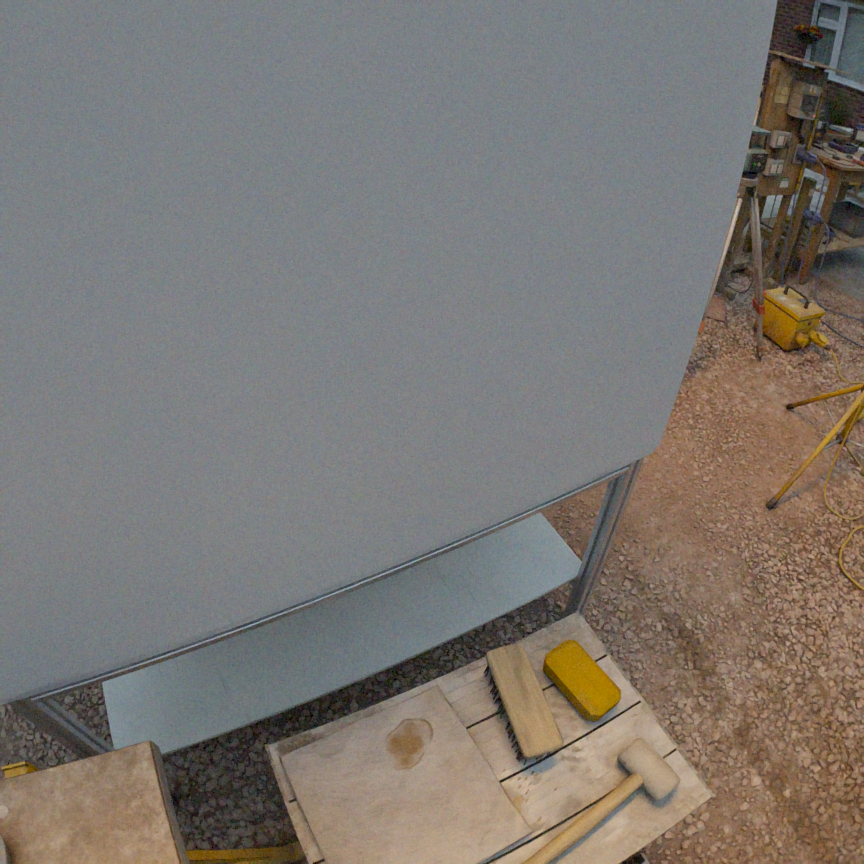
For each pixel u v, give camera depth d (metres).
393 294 0.565
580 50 0.482
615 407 0.890
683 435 2.147
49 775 0.495
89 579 0.585
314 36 0.375
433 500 0.805
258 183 0.431
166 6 0.311
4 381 0.411
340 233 0.496
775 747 1.222
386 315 0.576
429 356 0.638
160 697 1.102
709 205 0.708
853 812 1.050
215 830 1.082
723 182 0.693
